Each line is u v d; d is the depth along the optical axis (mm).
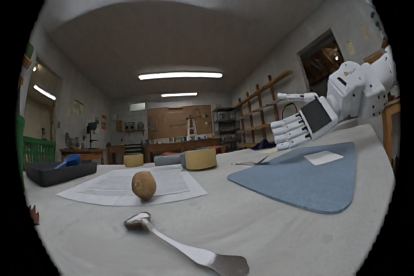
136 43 1710
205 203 144
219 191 178
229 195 158
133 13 1140
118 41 1486
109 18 998
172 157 405
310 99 236
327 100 184
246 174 228
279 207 97
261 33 1883
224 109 4341
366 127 182
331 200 59
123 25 1247
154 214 116
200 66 2892
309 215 65
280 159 279
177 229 92
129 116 3583
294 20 1407
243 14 1500
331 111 166
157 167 446
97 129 2487
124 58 1945
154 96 3926
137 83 3029
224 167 343
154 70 2675
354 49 542
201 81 3682
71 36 729
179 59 2491
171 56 2337
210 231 88
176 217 113
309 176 128
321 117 181
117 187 192
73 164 195
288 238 55
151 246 65
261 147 586
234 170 291
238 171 262
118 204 124
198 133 4175
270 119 2731
